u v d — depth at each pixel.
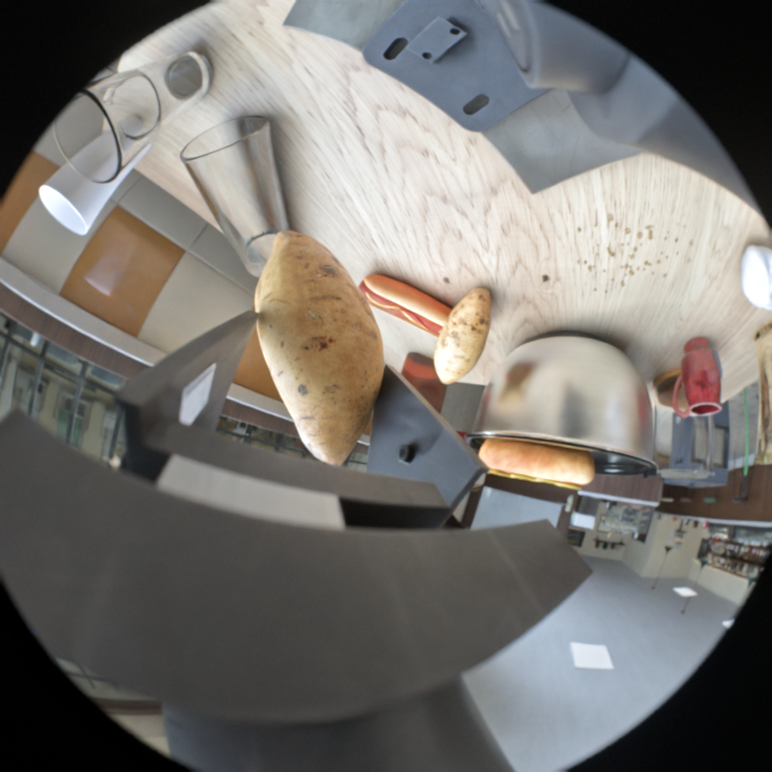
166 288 0.247
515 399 0.206
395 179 0.134
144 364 0.310
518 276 0.184
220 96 0.060
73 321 0.129
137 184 0.150
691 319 0.096
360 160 0.123
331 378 0.084
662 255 0.079
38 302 0.076
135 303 0.213
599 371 0.157
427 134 0.093
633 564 3.295
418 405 0.080
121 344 0.192
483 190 0.121
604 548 4.546
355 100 0.077
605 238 0.104
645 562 2.784
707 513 1.243
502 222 0.140
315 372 0.083
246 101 0.071
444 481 0.059
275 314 0.083
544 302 0.199
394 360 0.507
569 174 0.074
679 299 0.094
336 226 0.196
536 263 0.161
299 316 0.083
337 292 0.088
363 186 0.146
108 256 0.160
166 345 0.264
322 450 0.091
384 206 0.162
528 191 0.106
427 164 0.115
